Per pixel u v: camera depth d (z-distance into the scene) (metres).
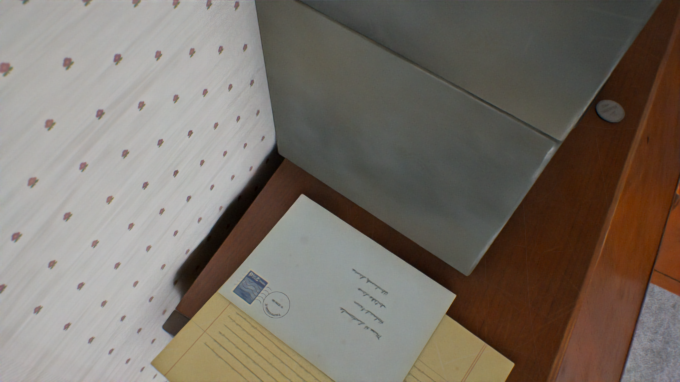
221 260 0.449
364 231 0.464
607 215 0.475
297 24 0.329
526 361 0.412
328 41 0.323
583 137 0.517
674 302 1.465
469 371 0.406
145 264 0.394
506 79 0.256
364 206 0.468
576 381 0.474
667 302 1.465
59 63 0.239
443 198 0.374
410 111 0.323
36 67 0.229
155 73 0.303
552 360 0.413
